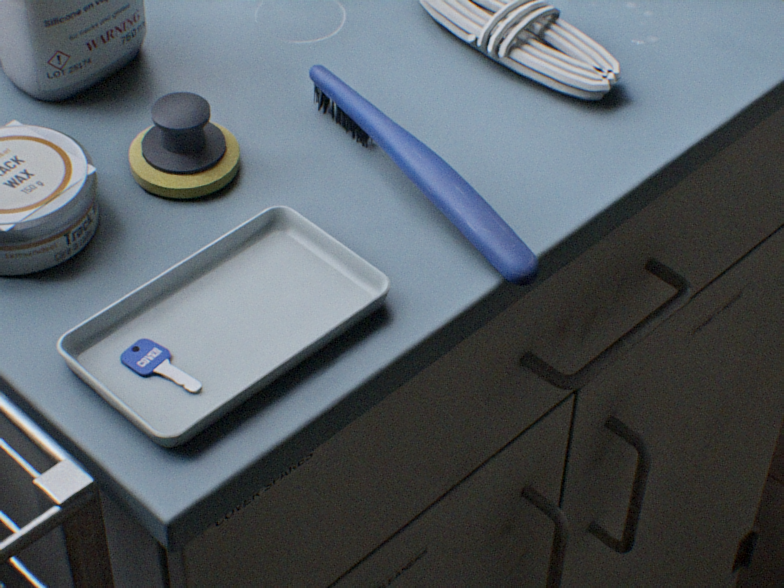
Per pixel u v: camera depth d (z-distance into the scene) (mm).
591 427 1211
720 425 1425
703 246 1186
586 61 1074
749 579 1905
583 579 1374
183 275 940
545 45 1101
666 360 1251
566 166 1030
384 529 1045
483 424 1072
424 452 1030
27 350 908
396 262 964
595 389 1179
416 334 923
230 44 1113
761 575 1909
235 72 1091
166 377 889
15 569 1012
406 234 982
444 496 1089
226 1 1149
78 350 902
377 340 919
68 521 841
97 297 938
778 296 1361
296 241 969
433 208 999
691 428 1374
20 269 944
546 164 1031
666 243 1135
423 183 980
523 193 1011
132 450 859
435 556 1126
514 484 1161
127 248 968
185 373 889
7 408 878
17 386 890
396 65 1101
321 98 1059
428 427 1015
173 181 991
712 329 1288
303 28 1128
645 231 1099
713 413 1395
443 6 1115
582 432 1203
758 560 1924
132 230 979
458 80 1090
